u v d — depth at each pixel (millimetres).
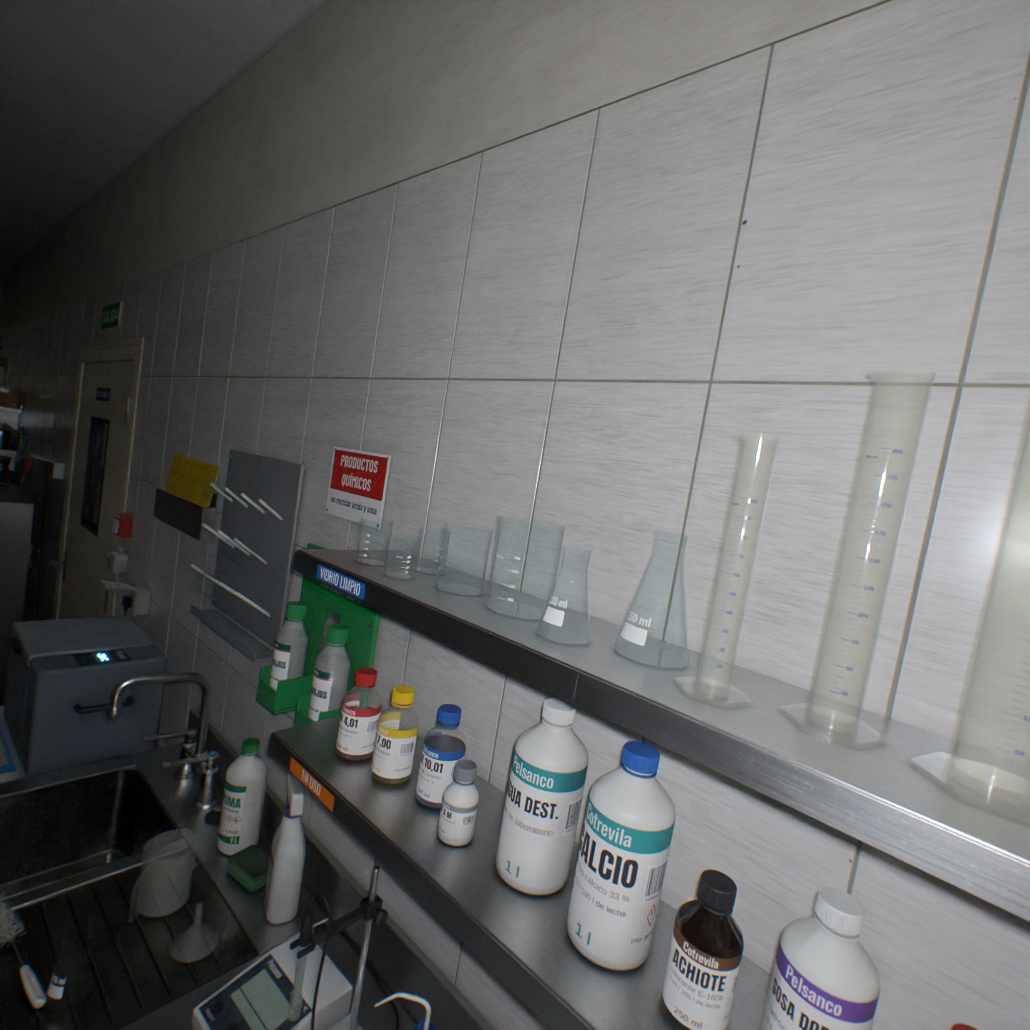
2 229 3761
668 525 721
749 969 612
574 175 850
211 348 1765
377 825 750
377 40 1224
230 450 1596
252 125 1640
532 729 698
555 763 656
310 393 1345
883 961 550
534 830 660
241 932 1081
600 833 584
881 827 378
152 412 2116
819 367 614
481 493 948
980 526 518
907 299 563
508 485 908
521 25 938
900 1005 540
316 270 1352
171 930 1058
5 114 2204
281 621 1355
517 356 908
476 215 989
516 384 907
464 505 973
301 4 1406
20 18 1629
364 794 813
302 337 1382
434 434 1036
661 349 740
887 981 547
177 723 1797
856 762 432
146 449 2142
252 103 1648
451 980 938
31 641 1618
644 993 561
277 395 1455
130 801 1517
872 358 581
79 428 2873
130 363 2335
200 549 1744
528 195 910
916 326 557
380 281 1173
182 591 1825
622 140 796
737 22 693
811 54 634
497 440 929
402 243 1129
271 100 1563
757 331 659
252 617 1454
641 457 752
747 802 641
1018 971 487
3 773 1494
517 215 924
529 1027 827
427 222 1080
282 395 1437
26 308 4158
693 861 679
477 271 980
